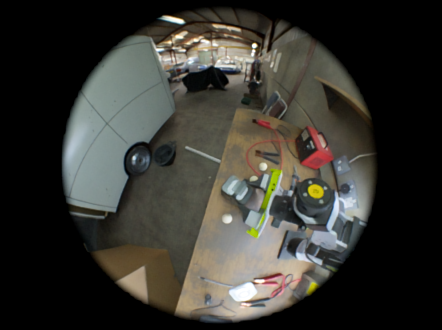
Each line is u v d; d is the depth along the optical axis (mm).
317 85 334
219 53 8263
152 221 978
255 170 410
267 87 2007
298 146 448
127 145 829
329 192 69
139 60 399
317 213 72
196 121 1955
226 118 1999
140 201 1102
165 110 1338
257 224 169
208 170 1381
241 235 281
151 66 611
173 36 2751
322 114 371
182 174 1347
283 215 137
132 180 1264
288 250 207
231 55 8278
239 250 251
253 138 505
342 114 190
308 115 551
